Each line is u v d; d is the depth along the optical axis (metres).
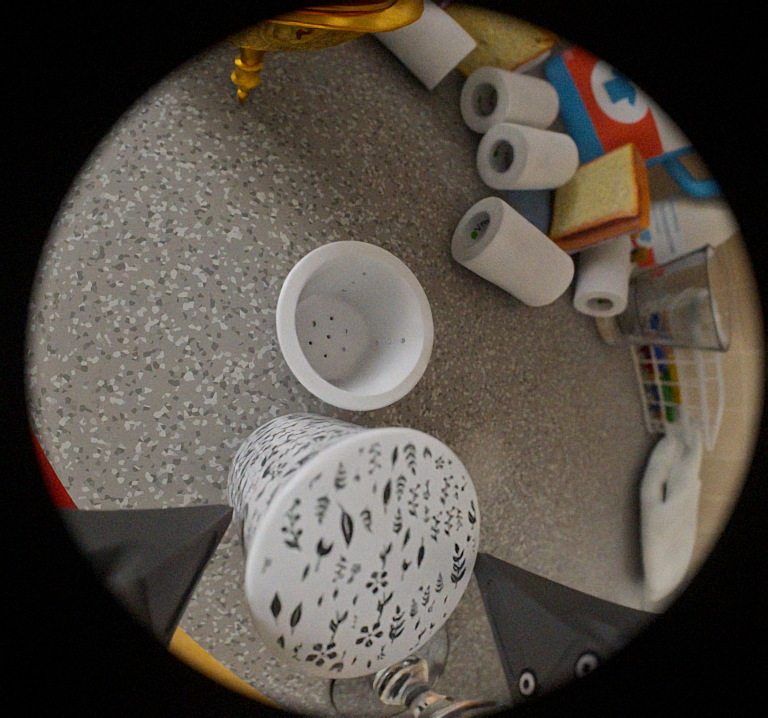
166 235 0.124
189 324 0.128
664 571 0.333
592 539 0.297
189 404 0.127
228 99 0.137
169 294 0.125
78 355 0.106
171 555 0.053
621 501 0.335
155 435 0.120
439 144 0.209
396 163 0.189
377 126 0.183
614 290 0.251
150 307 0.121
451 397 0.203
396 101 0.192
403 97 0.195
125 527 0.057
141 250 0.119
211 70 0.132
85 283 0.108
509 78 0.188
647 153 0.270
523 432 0.240
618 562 0.334
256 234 0.144
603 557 0.312
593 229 0.236
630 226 0.220
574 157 0.225
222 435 0.133
